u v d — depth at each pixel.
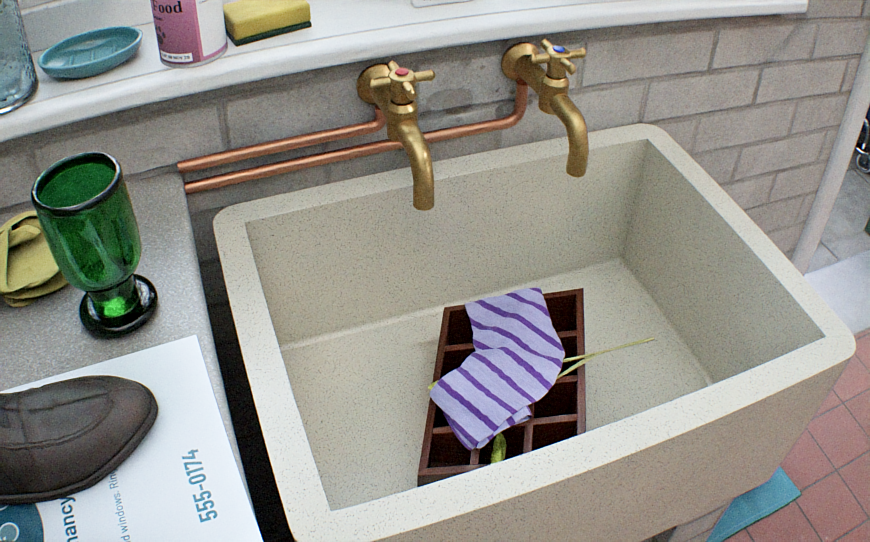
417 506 0.592
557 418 0.785
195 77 0.742
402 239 0.954
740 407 0.659
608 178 1.012
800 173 1.257
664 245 1.004
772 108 1.117
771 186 1.248
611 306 1.056
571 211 1.027
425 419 0.916
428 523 0.581
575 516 0.681
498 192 0.960
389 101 0.780
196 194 0.868
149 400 0.564
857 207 2.251
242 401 1.130
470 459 0.782
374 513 0.587
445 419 0.892
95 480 0.524
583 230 1.059
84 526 0.499
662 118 1.047
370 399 0.938
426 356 0.990
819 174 1.282
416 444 0.889
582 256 1.093
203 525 0.508
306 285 0.948
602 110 0.999
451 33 0.813
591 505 0.677
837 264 2.036
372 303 1.007
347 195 0.890
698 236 0.924
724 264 0.881
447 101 0.907
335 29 0.809
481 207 0.966
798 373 0.686
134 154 0.804
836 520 1.420
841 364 0.701
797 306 0.762
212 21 0.733
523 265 1.061
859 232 2.154
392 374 0.968
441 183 0.919
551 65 0.803
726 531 1.424
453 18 0.833
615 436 0.641
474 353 0.871
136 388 0.559
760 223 1.307
